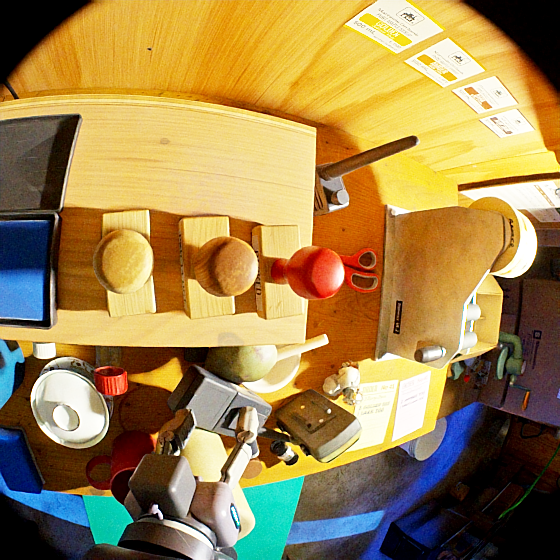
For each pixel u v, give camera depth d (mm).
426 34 205
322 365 509
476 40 183
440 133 432
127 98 171
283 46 274
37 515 941
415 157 562
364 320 539
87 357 355
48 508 982
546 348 1213
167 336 201
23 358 309
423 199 590
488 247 364
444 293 441
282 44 270
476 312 500
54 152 152
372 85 337
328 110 429
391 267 547
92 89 316
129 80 323
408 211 559
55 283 159
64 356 320
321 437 377
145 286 172
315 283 158
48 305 157
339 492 1765
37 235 146
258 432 393
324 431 386
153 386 396
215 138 202
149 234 172
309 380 500
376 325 552
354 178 509
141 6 179
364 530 1966
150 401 395
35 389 271
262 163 219
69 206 165
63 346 339
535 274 2351
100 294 179
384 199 541
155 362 396
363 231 524
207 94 390
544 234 1188
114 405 373
